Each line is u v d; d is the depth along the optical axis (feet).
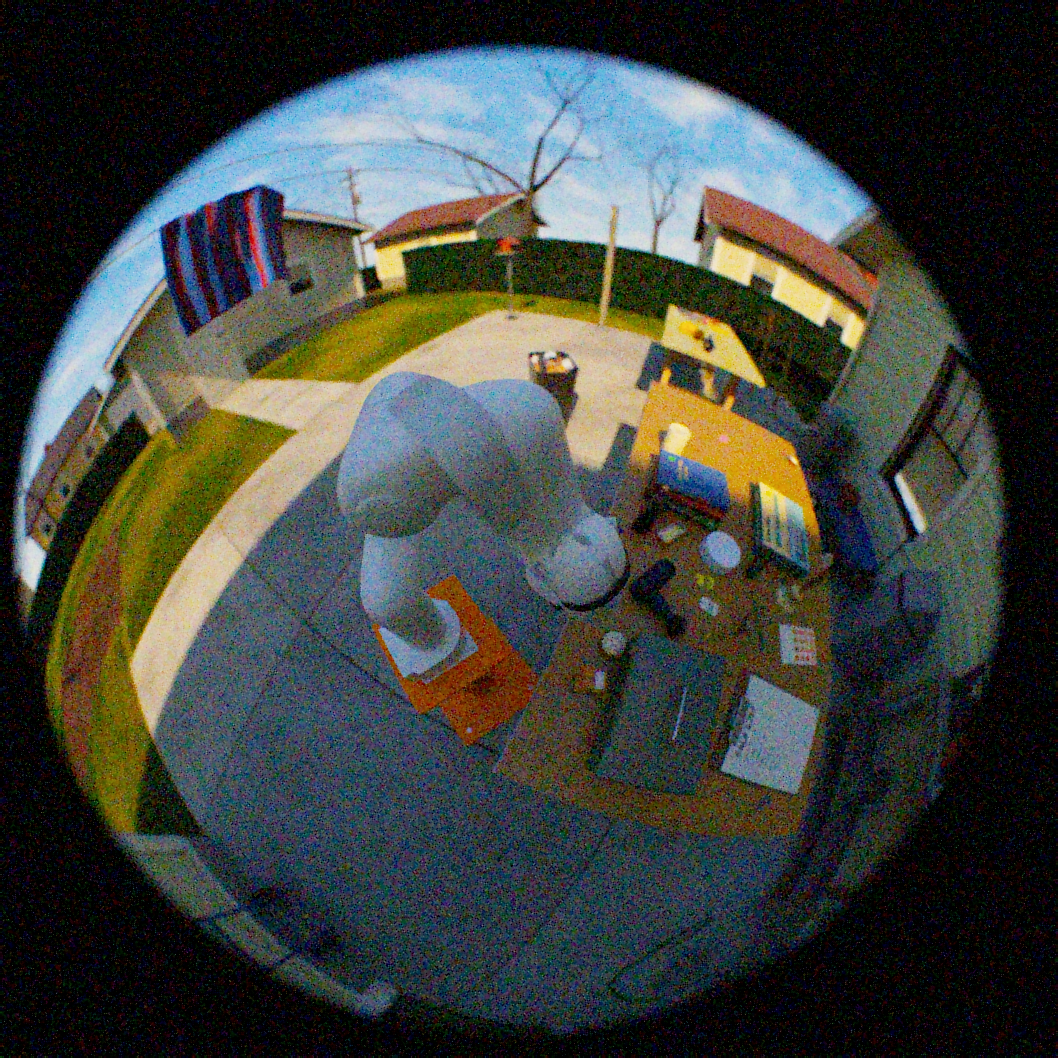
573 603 0.861
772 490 2.250
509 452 0.512
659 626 1.770
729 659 1.595
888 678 2.093
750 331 11.354
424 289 18.839
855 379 4.285
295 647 3.972
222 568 4.802
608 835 2.502
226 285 0.948
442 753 3.242
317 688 3.633
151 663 3.224
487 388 0.514
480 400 0.499
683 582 1.937
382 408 0.607
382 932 1.322
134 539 5.405
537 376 5.479
